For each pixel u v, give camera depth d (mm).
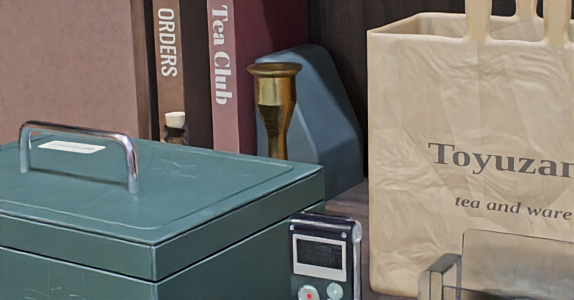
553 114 662
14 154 798
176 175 731
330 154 955
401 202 726
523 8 760
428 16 796
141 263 610
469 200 702
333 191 967
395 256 737
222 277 660
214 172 736
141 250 607
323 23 1034
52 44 1234
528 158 676
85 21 1202
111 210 659
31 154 797
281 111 811
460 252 713
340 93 998
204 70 994
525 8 760
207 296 649
